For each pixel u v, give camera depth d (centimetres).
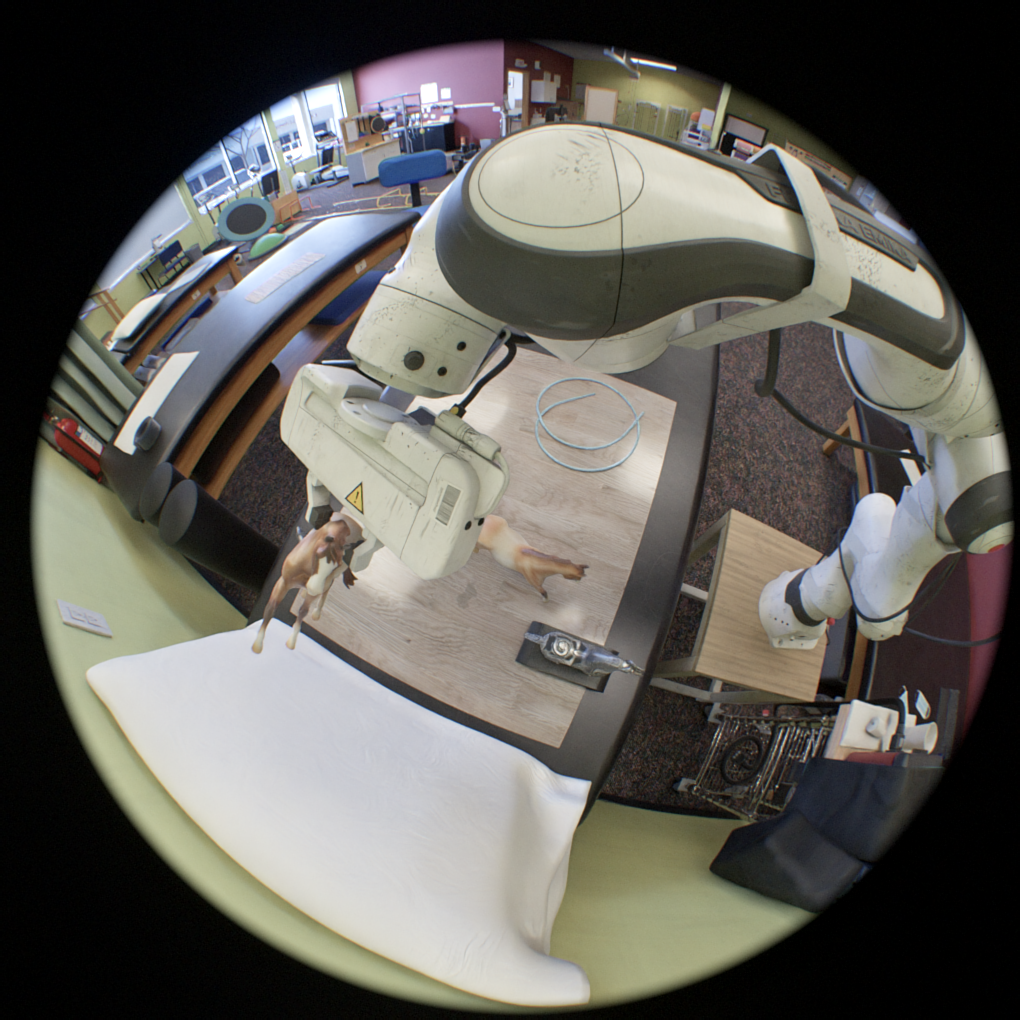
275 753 26.4
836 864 24.0
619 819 83.3
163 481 55.1
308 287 106.7
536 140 6.4
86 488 68.7
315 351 147.7
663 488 72.5
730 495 158.5
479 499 21.9
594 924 26.5
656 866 49.7
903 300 6.2
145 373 146.5
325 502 28.6
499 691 57.9
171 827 13.0
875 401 14.7
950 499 15.3
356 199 344.7
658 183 6.5
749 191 6.3
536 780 47.8
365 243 119.6
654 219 7.1
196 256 330.3
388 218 131.2
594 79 423.3
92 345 65.4
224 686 30.7
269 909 12.1
